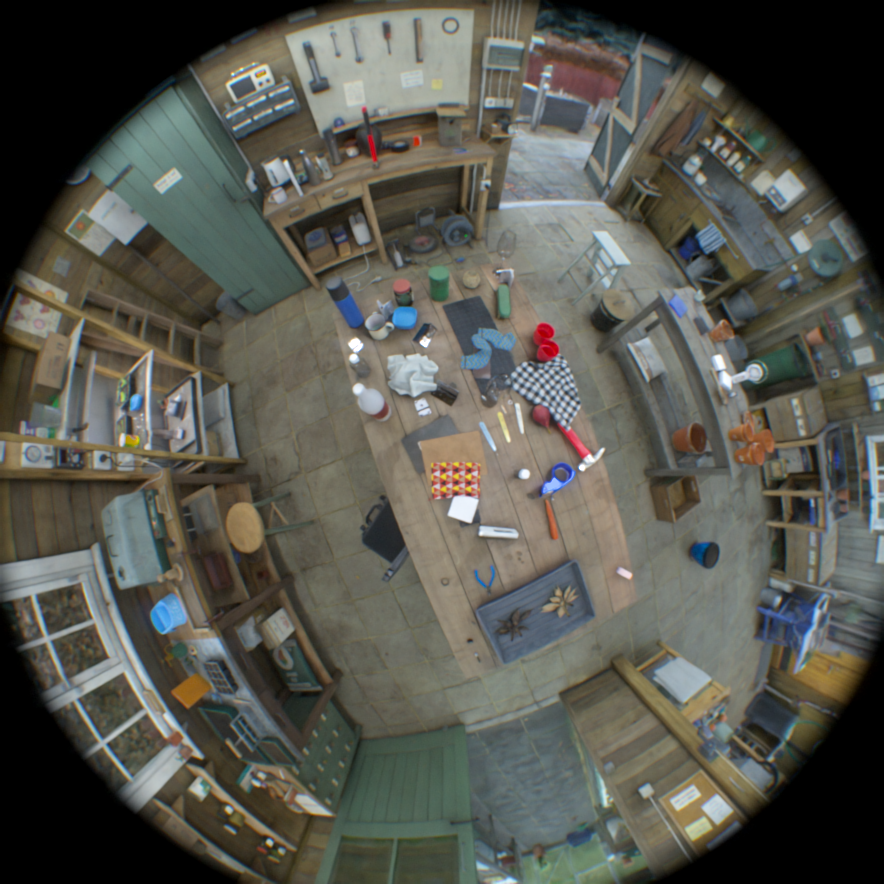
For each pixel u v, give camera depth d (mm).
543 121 2088
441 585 898
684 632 1627
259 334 1801
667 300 1001
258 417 1748
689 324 993
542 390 948
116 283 750
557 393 936
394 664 1620
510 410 945
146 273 943
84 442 473
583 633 1642
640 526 1705
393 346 961
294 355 1785
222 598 1160
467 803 807
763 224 811
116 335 652
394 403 945
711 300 1797
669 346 1823
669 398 1514
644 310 1178
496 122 974
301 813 665
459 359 958
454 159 1016
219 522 1196
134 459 716
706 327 965
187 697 611
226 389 1652
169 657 662
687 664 1167
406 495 921
